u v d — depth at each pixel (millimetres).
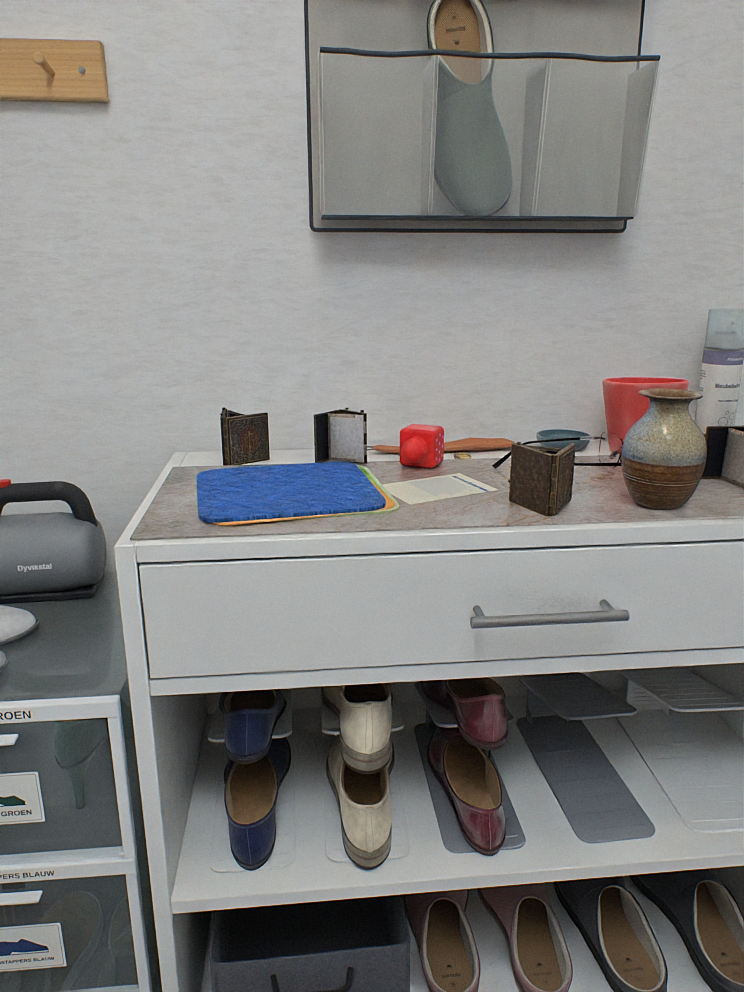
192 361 1003
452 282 1009
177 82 908
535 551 725
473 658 751
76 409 1005
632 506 779
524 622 706
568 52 936
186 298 980
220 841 878
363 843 829
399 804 938
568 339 1048
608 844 879
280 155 942
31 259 947
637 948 1031
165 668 719
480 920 1098
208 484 834
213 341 999
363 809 822
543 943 1041
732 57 965
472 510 767
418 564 716
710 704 944
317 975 881
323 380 1029
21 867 787
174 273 969
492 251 1003
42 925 809
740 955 1020
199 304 983
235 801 930
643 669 1111
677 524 734
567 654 761
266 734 826
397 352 1028
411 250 992
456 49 903
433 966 1006
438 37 897
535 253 1010
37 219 934
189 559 691
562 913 1109
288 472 881
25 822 772
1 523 942
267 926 1083
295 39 908
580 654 763
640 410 948
